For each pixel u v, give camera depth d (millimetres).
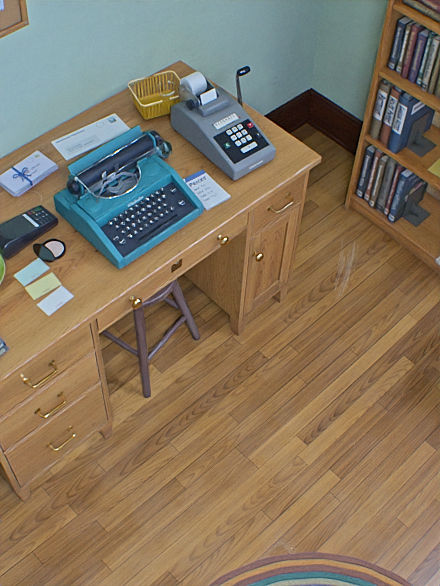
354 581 2344
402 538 2439
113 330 2895
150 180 2171
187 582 2333
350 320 2962
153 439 2632
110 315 2127
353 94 3332
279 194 2413
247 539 2427
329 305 3001
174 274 2246
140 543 2405
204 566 2367
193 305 2978
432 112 2924
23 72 2233
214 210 2247
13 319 1992
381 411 2726
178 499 2503
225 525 2454
